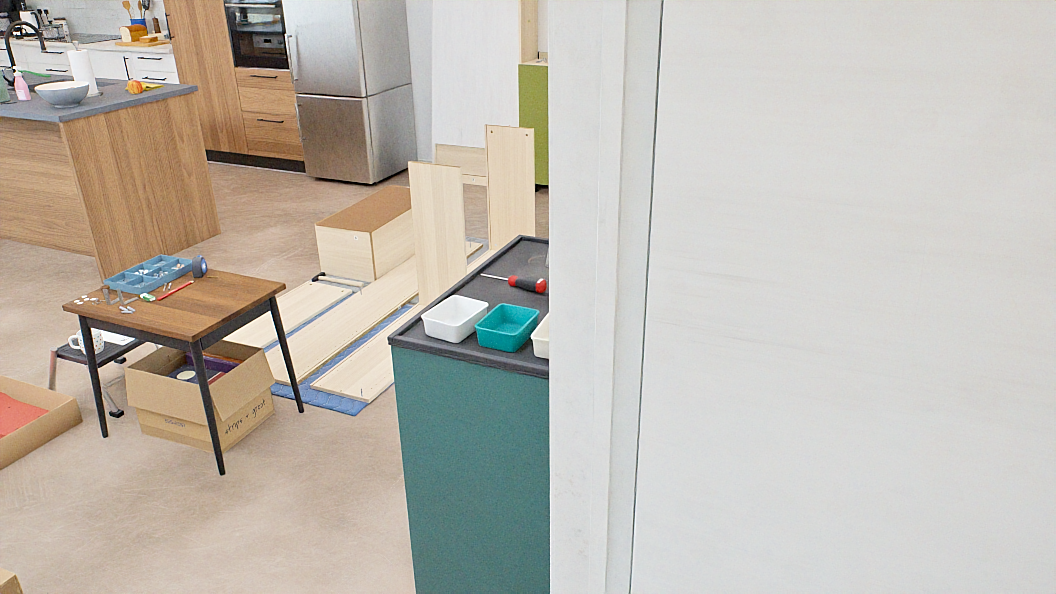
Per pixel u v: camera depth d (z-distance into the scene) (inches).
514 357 64.32
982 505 40.67
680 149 39.80
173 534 96.72
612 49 41.23
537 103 208.55
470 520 72.11
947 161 35.01
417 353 66.62
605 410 50.69
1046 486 38.92
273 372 130.39
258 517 99.32
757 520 46.80
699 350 43.89
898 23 33.69
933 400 39.55
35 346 142.04
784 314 40.99
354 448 112.34
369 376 128.73
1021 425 38.25
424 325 67.60
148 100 168.89
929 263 37.03
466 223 198.60
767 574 48.06
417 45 230.86
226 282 112.68
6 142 177.98
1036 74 32.38
